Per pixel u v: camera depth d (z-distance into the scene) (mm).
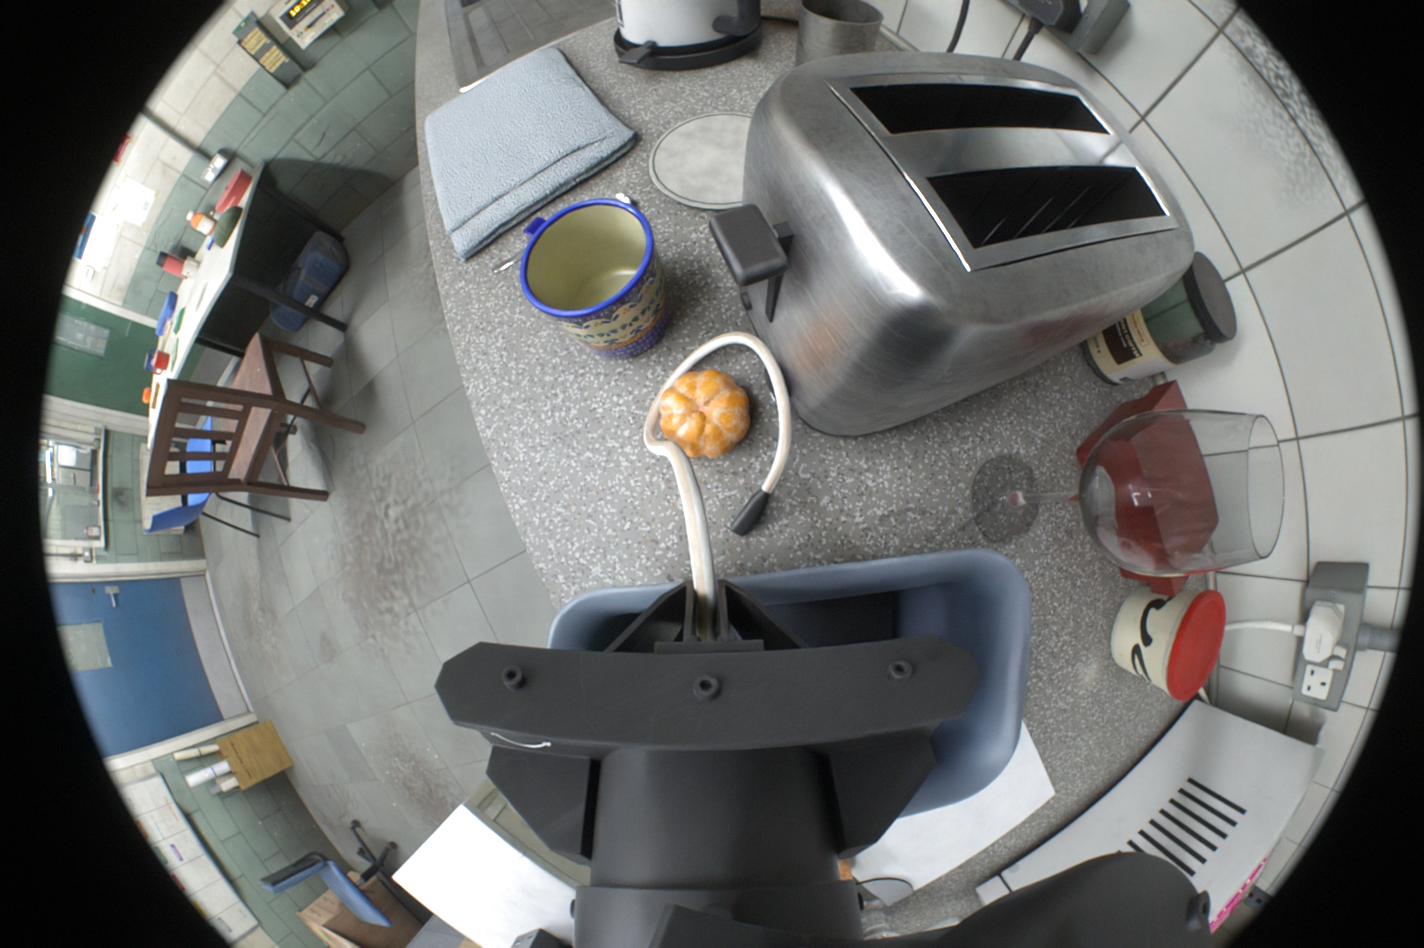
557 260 261
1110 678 279
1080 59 158
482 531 1233
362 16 445
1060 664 284
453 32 377
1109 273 116
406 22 623
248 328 1302
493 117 323
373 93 842
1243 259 130
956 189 132
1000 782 277
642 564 305
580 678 74
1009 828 271
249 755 896
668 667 78
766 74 334
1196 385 244
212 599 1289
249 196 623
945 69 125
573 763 85
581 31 353
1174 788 179
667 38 296
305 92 566
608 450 311
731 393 272
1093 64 150
